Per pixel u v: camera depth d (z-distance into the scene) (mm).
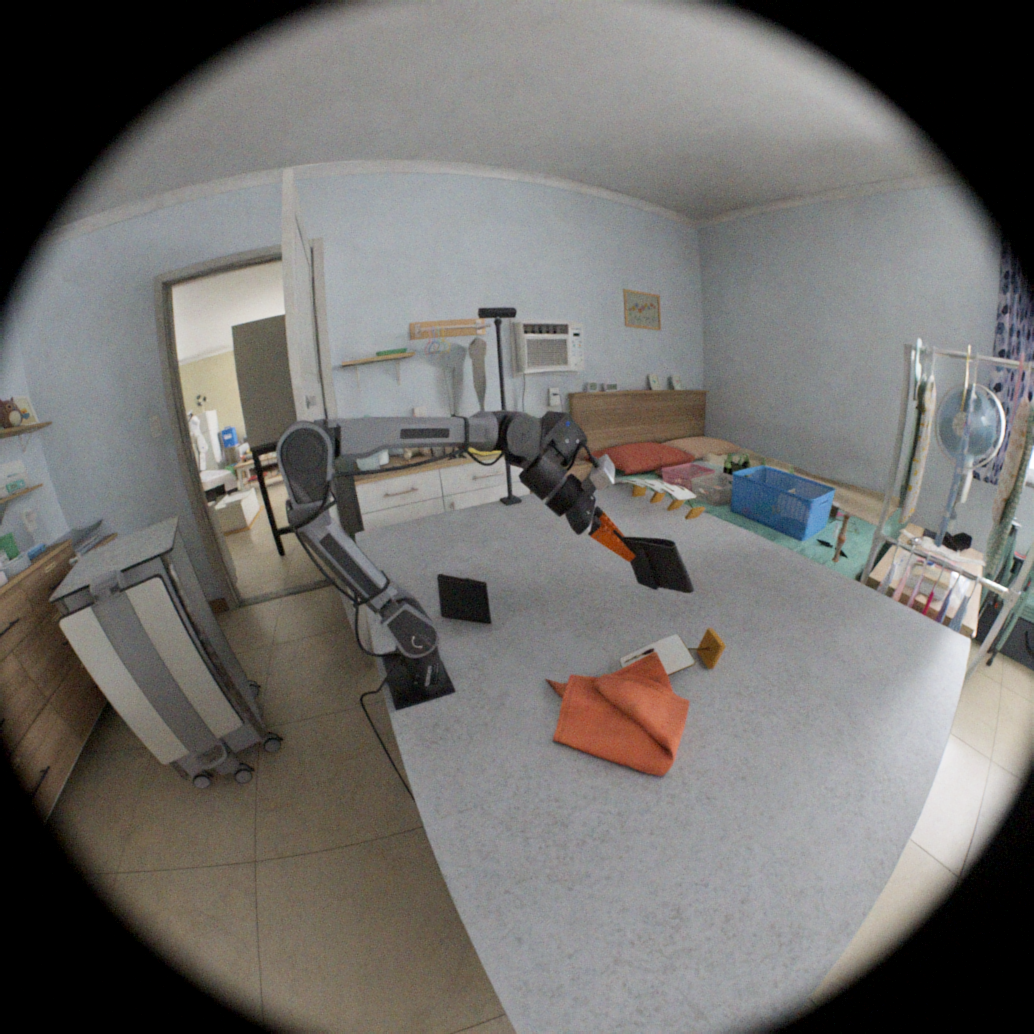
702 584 777
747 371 2562
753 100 788
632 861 288
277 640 1718
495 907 252
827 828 254
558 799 375
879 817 236
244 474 6197
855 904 164
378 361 1909
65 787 607
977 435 920
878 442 1716
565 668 591
